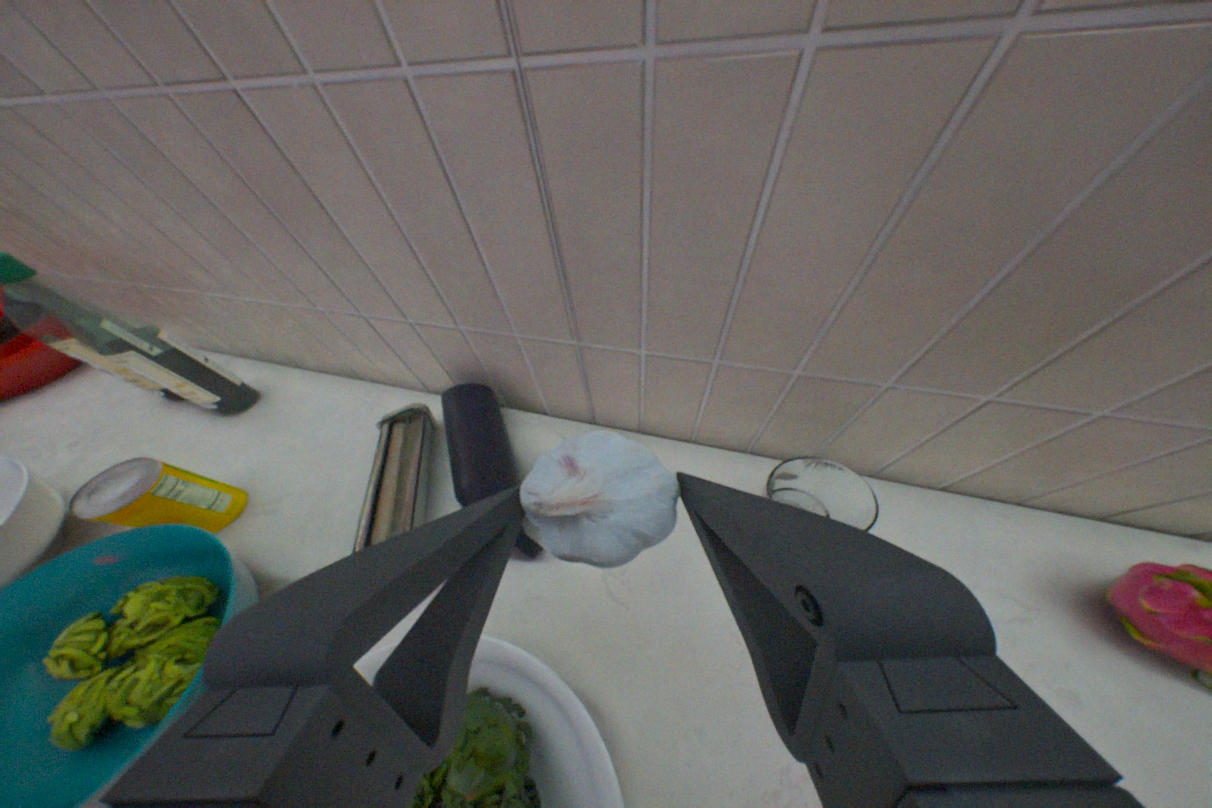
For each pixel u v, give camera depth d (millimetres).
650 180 202
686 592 338
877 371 272
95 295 590
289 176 269
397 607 63
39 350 595
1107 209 159
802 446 388
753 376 315
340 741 51
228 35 198
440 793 238
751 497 87
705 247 226
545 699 261
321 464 471
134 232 395
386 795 57
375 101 206
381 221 282
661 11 145
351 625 54
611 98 174
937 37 133
